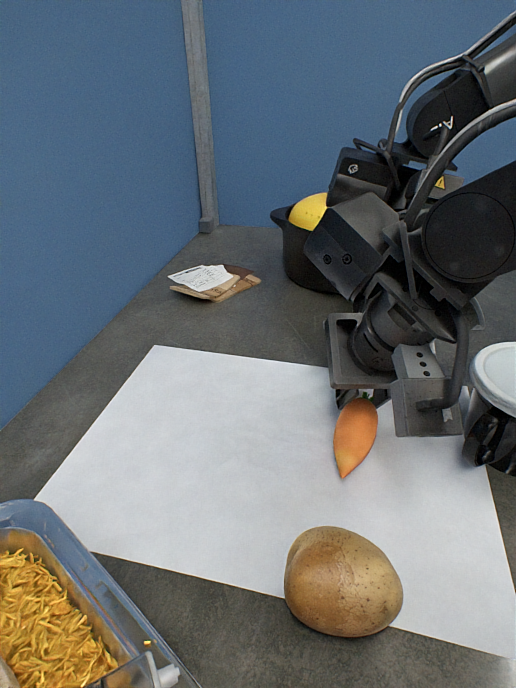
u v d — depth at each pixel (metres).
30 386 0.532
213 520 0.396
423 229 0.291
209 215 1.008
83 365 0.592
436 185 0.421
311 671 0.303
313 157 0.906
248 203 0.994
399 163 0.470
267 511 0.403
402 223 0.288
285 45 0.812
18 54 0.461
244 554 0.370
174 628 0.326
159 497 0.417
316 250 0.351
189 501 0.413
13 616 0.289
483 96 0.440
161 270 0.834
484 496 0.413
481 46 0.456
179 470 0.443
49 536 0.321
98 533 0.389
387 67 0.794
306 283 0.742
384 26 0.764
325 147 0.890
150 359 0.599
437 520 0.393
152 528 0.391
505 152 0.824
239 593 0.345
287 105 0.865
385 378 0.405
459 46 0.755
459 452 0.456
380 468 0.440
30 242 0.504
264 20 0.799
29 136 0.486
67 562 0.305
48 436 0.486
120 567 0.364
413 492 0.417
